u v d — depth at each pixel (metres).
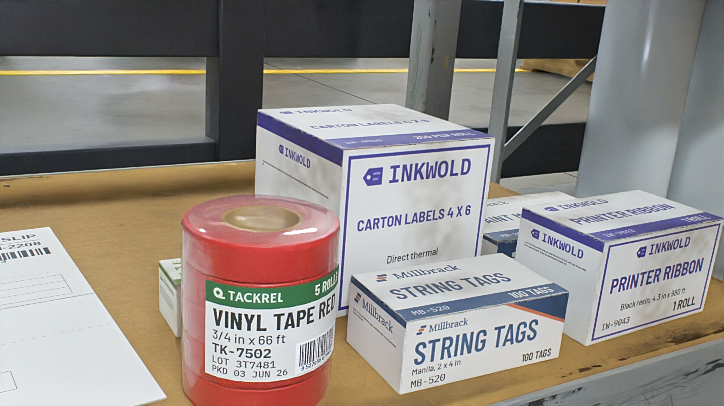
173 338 0.442
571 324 0.477
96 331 0.441
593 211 0.505
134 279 0.518
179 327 0.441
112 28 0.857
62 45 0.836
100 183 0.725
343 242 0.467
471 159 0.506
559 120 1.292
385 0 1.022
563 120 1.295
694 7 0.929
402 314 0.393
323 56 1.002
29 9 0.808
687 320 0.517
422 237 0.503
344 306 0.483
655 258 0.481
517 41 1.092
